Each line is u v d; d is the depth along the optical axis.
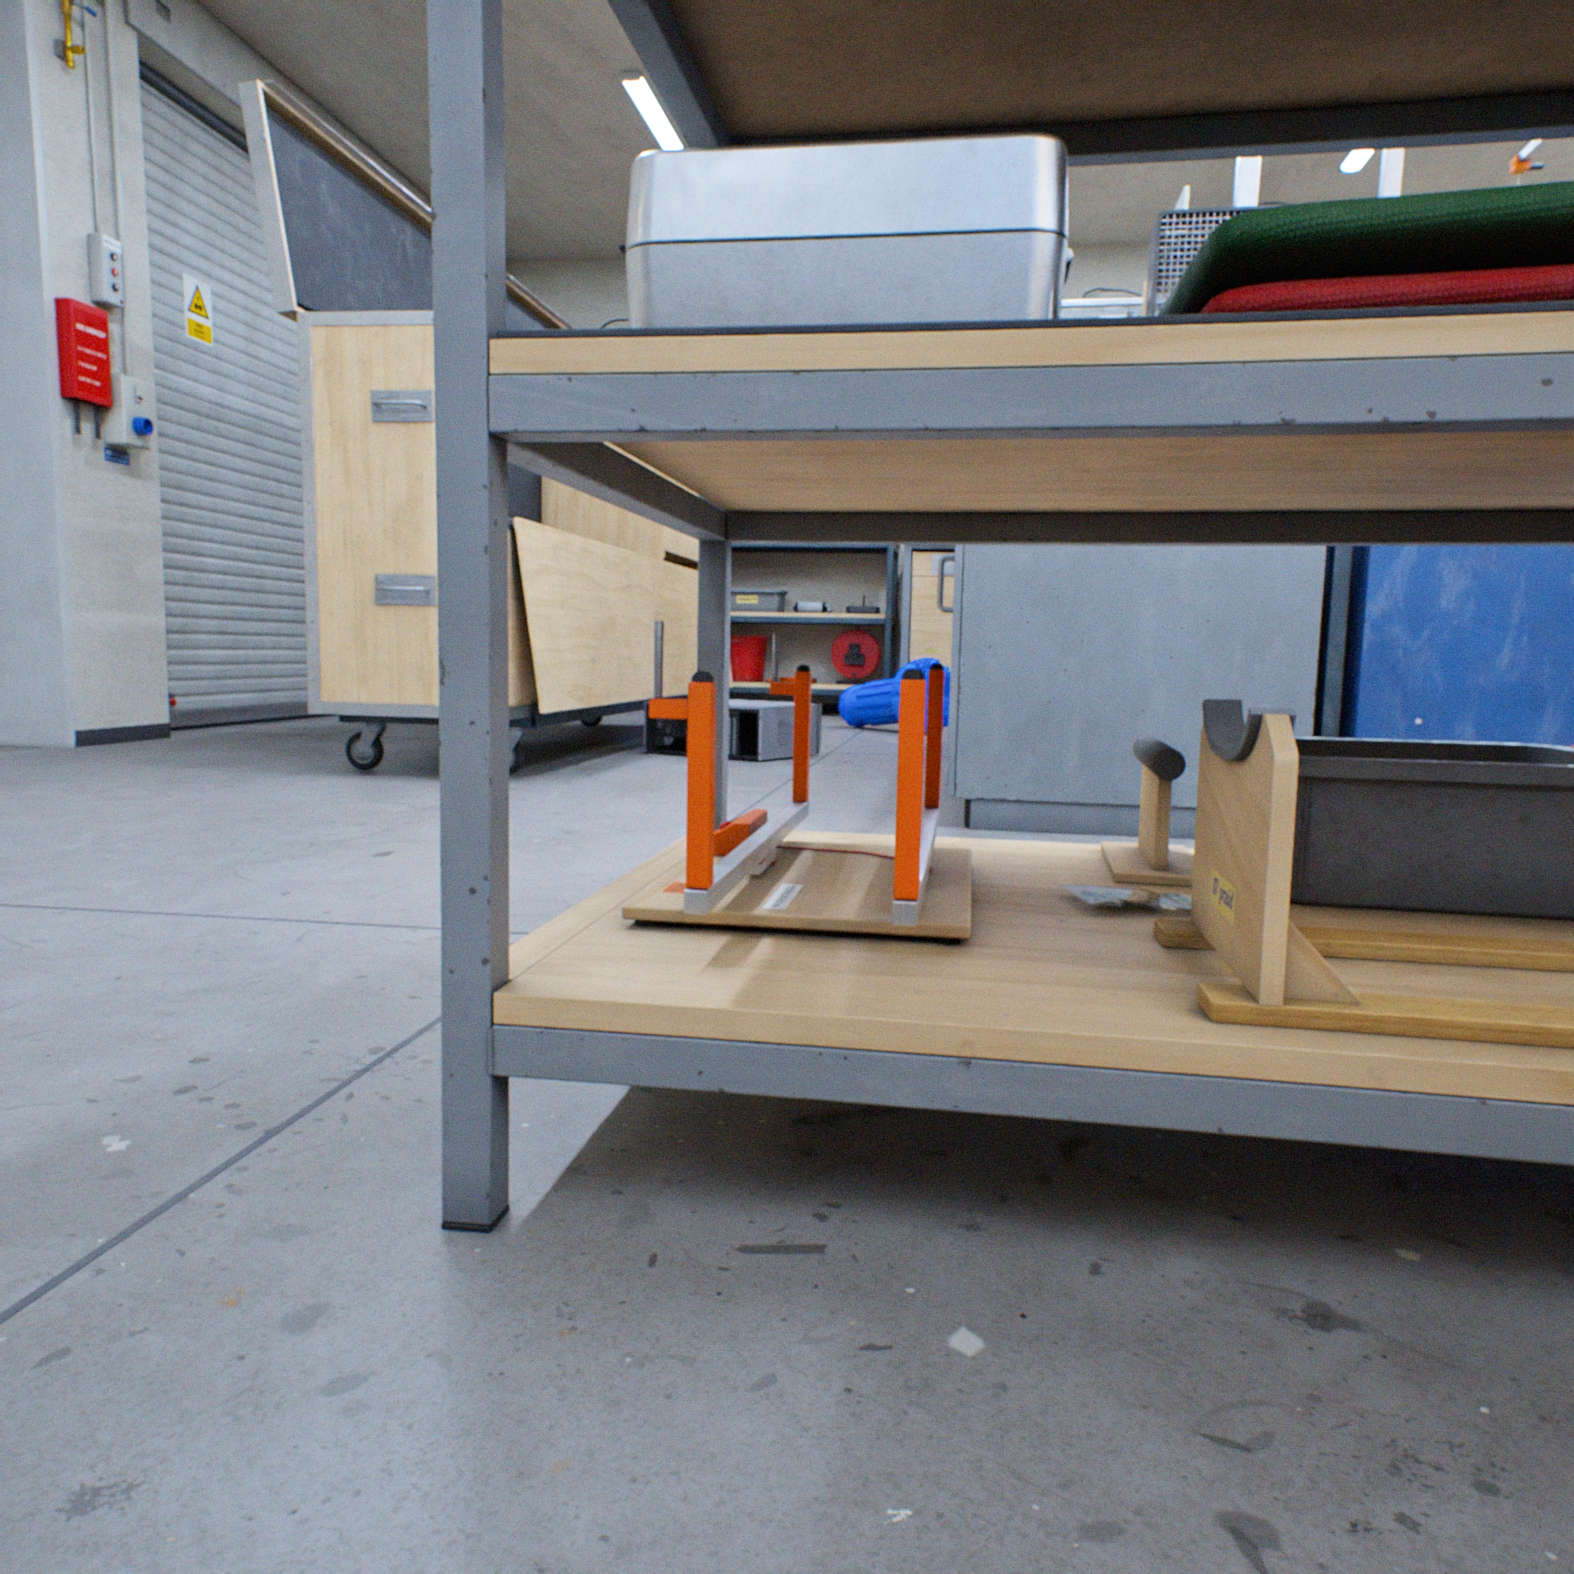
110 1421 0.532
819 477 1.003
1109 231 5.977
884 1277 0.659
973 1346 0.595
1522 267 0.646
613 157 5.198
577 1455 0.512
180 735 4.141
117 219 3.703
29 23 3.394
